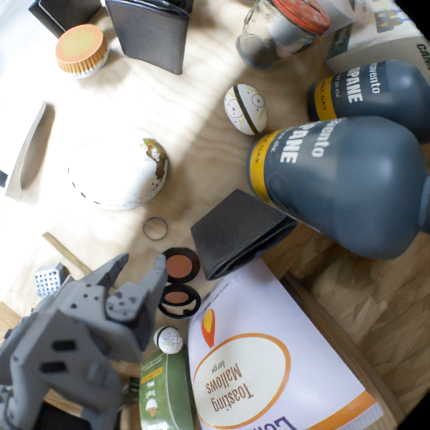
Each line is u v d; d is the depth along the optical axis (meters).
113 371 0.070
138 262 0.238
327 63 0.168
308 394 0.063
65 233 0.214
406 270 0.137
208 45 0.163
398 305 0.126
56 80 0.150
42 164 0.183
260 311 0.148
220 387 0.118
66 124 0.173
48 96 0.155
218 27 0.153
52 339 0.054
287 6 0.060
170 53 0.127
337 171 0.076
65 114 0.169
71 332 0.065
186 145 0.202
